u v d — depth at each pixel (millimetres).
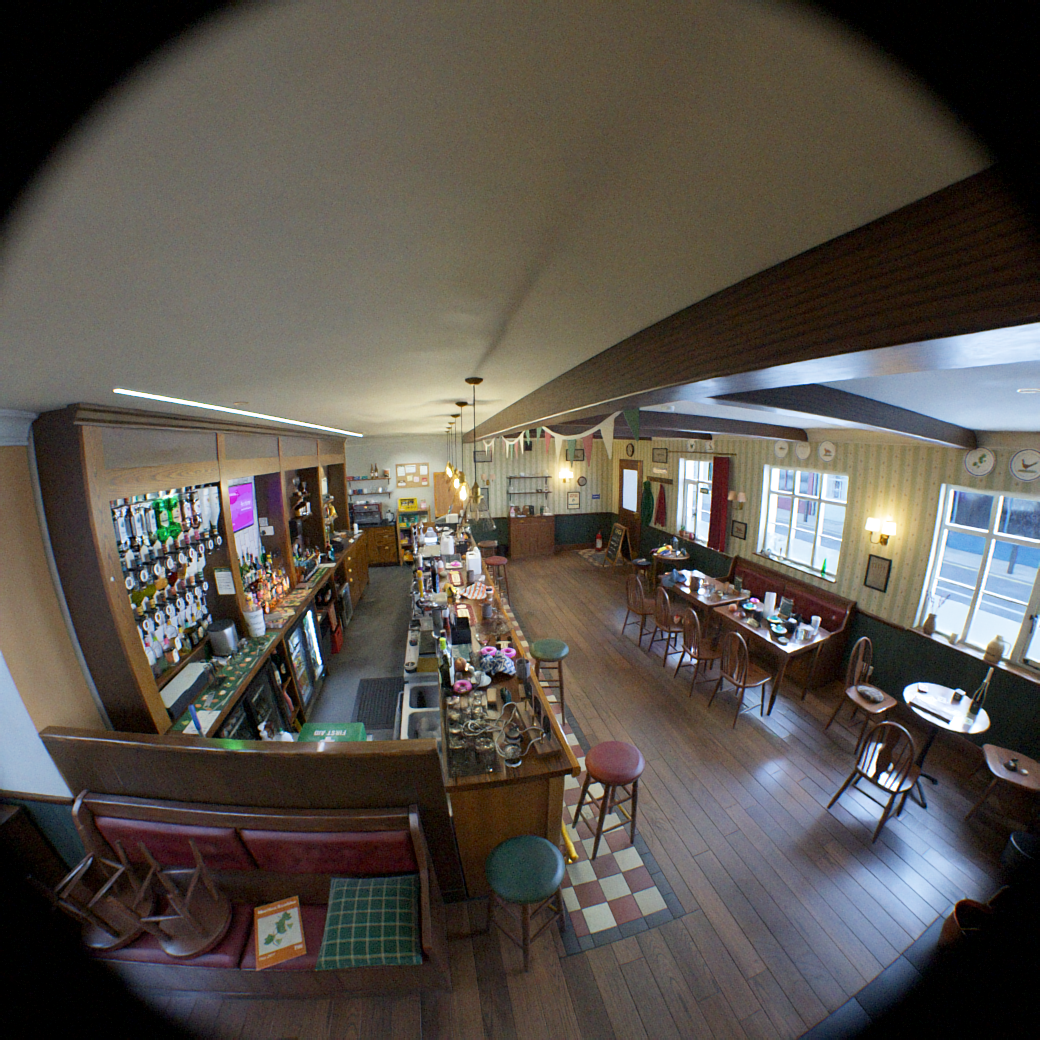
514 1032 938
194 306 568
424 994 1074
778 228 403
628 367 1089
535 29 169
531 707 1854
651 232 478
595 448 8854
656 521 7043
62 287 357
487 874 1208
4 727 876
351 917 1053
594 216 448
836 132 217
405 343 1107
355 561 5875
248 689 2065
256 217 363
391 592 6510
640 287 698
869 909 1164
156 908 921
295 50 162
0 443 866
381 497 8054
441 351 1242
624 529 7207
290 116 223
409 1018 968
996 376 751
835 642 3135
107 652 1254
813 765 2277
